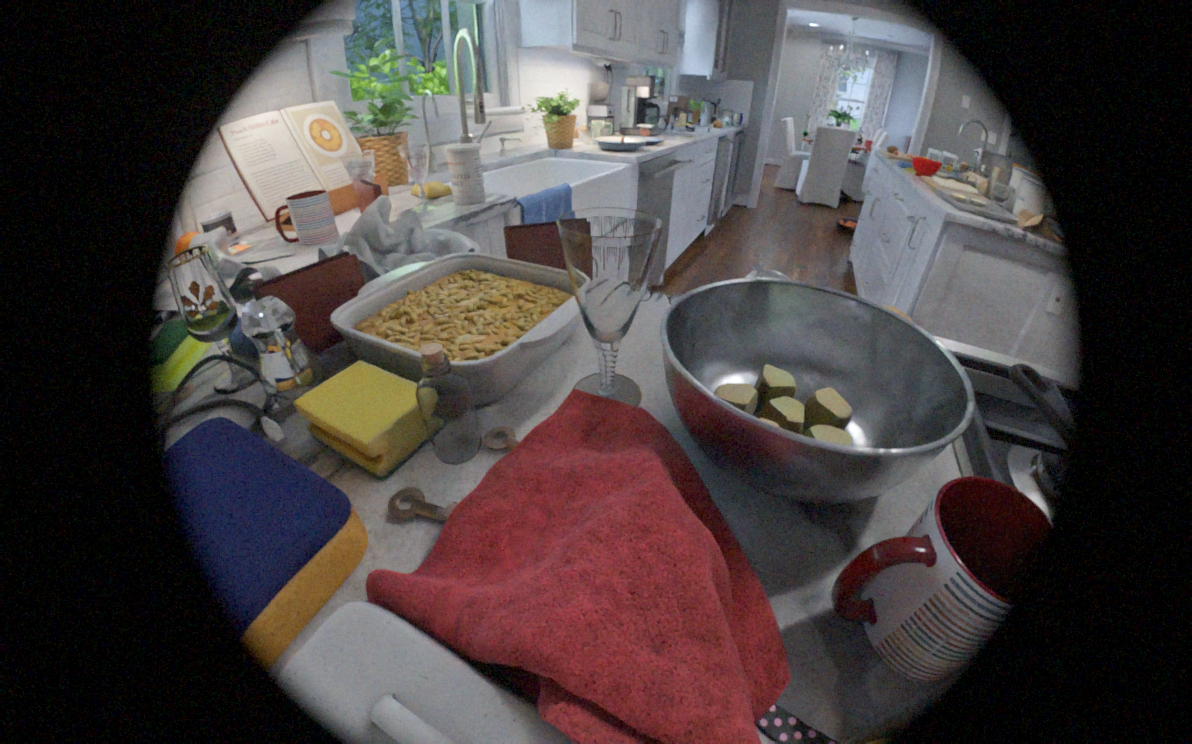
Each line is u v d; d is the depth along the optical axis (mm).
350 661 154
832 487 239
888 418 345
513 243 529
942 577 167
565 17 1575
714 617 176
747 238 3784
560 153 1883
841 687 195
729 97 4261
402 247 617
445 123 1508
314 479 240
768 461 244
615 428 336
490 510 252
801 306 408
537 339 369
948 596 163
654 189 2139
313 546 209
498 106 1801
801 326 415
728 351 422
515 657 150
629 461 263
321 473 306
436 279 528
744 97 4200
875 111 6567
